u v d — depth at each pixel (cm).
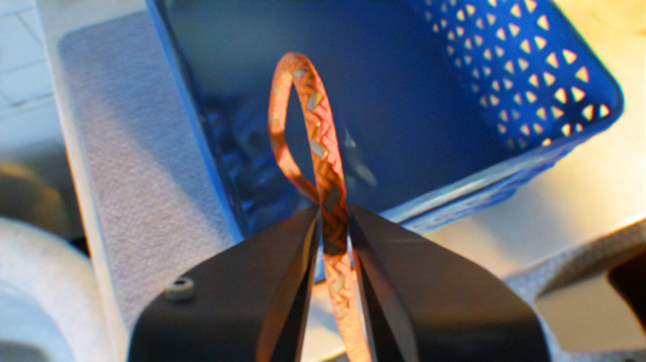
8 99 60.5
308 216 12.8
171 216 32.0
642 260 102.7
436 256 9.6
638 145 35.6
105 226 31.6
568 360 105.1
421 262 9.3
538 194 33.8
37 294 53.8
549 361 6.8
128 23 38.2
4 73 56.7
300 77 14.4
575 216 33.3
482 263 31.8
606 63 38.5
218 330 7.1
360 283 12.6
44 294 53.5
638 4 41.1
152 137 34.3
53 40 37.8
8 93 59.6
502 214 33.2
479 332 7.0
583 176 34.5
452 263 9.2
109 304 30.0
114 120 34.8
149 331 7.1
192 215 32.1
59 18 38.7
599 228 33.0
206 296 7.9
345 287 14.4
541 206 33.5
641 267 103.5
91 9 39.1
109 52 37.1
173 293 7.7
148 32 38.0
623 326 83.3
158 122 34.8
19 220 87.0
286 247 10.4
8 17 50.5
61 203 87.6
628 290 110.5
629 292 110.5
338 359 103.8
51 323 78.1
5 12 49.8
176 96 35.7
